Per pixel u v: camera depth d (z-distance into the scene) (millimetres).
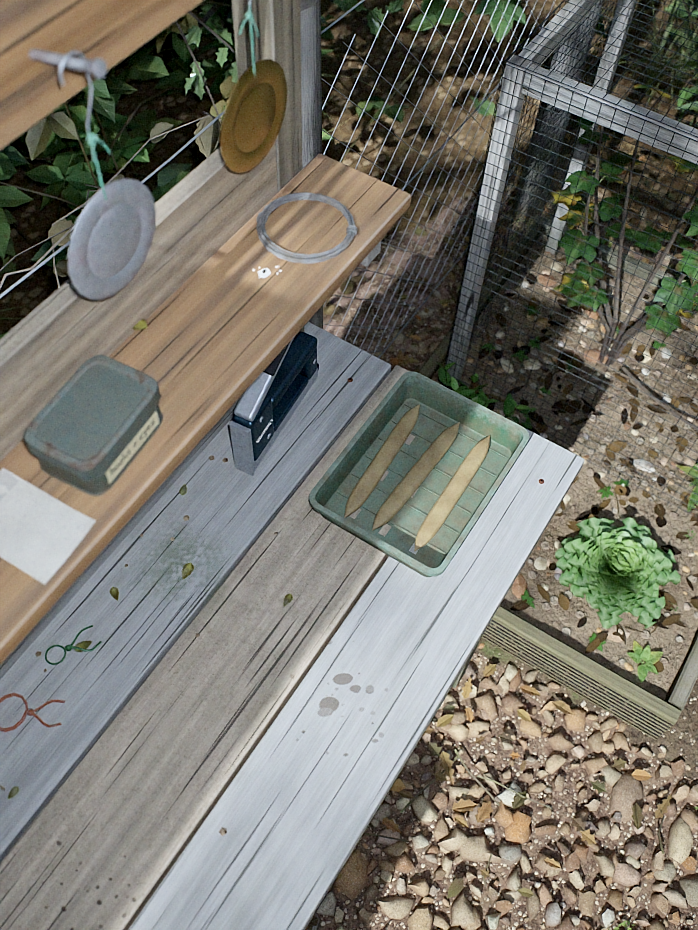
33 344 697
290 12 778
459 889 1472
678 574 1670
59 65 545
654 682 1610
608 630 1660
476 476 1063
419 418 1106
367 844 1534
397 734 898
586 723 1657
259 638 948
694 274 1506
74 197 1833
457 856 1525
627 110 1237
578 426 1772
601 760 1602
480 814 1538
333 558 1002
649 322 1687
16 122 573
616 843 1547
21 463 728
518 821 1541
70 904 805
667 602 1685
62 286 719
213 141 1149
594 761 1602
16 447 736
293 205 903
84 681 917
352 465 1057
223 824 847
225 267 853
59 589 678
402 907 1467
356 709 911
